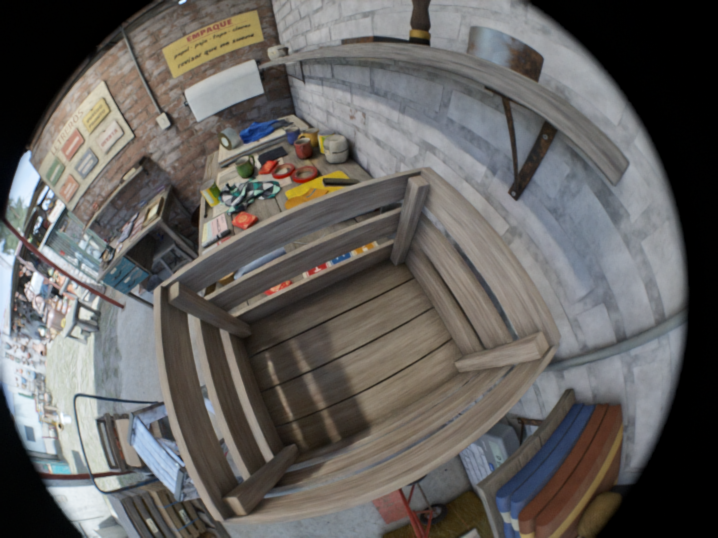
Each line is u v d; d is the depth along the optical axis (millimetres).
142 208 1049
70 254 1035
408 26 131
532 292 182
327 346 450
